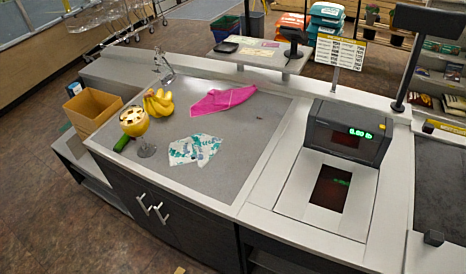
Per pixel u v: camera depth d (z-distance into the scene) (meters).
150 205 1.097
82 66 3.714
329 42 0.975
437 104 2.124
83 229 1.656
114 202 1.685
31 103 3.077
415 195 0.719
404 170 0.797
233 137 0.995
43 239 1.592
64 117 2.718
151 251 1.528
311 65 3.045
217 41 3.722
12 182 2.025
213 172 0.878
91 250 1.535
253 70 1.287
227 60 1.151
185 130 1.048
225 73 1.290
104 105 1.364
